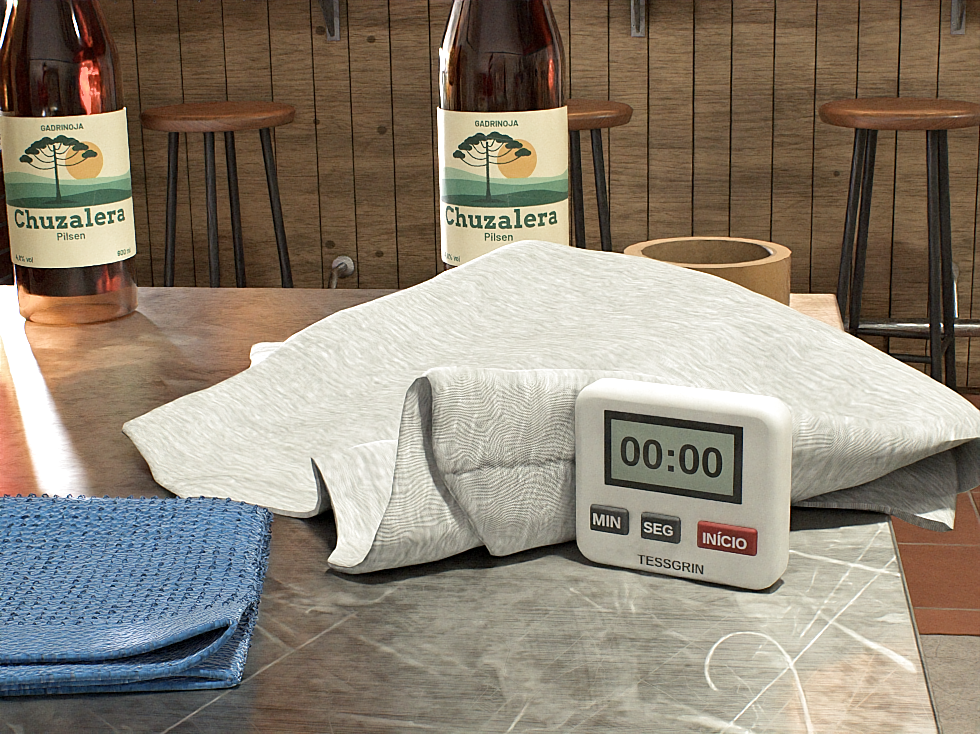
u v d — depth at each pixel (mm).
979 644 2567
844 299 3234
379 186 4014
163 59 4015
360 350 782
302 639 546
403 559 594
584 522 602
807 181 3860
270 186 3434
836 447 623
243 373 777
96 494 695
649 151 3896
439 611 567
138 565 587
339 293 1077
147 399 838
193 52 4000
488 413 590
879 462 630
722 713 488
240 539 608
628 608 566
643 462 584
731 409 564
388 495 635
